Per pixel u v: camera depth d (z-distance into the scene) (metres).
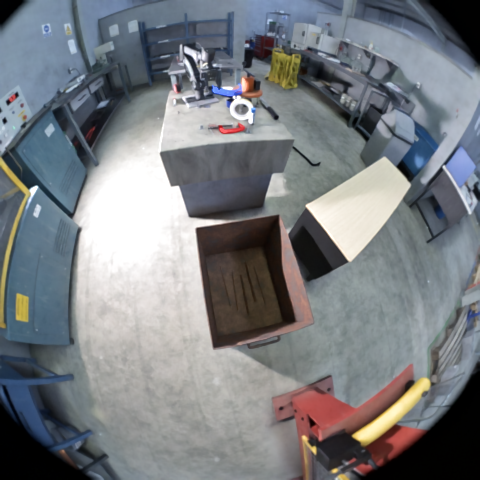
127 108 2.529
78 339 0.816
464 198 0.635
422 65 0.748
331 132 2.122
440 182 0.963
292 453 0.375
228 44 2.869
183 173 0.879
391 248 1.212
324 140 1.989
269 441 0.487
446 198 0.905
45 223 0.851
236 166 0.906
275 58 2.718
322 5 3.099
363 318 0.933
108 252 1.200
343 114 2.551
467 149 0.633
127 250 1.217
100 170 1.682
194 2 1.850
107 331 0.893
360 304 0.993
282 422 0.582
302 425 0.450
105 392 0.630
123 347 0.850
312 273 1.021
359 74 1.714
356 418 0.181
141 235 1.285
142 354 0.842
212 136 0.791
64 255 1.008
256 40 4.302
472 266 0.868
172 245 1.250
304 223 0.916
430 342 0.627
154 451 0.376
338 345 0.857
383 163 1.071
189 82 3.090
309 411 0.462
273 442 0.477
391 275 1.080
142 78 3.225
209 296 0.943
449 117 0.745
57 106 0.968
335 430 0.174
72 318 0.893
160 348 0.877
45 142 0.909
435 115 0.982
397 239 1.256
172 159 0.787
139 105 2.547
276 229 0.973
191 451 0.427
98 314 0.947
